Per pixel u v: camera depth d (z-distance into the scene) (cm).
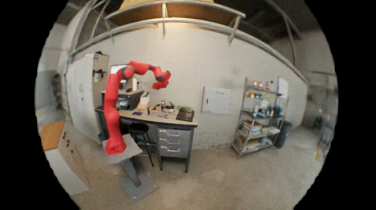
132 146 63.8
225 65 137.2
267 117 116.2
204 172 109.1
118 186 53.5
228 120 157.0
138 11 86.1
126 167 57.7
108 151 45.0
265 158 110.2
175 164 124.0
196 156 146.8
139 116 92.0
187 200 60.4
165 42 127.2
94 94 100.8
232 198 54.1
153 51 129.5
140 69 65.0
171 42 127.6
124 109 104.5
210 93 136.4
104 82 125.5
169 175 99.9
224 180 89.0
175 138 92.6
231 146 165.6
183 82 141.2
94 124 104.2
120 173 76.4
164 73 89.4
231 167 113.2
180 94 144.8
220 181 88.4
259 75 141.3
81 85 84.6
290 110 166.1
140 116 92.4
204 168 117.6
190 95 145.6
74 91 88.5
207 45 130.1
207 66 137.2
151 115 95.9
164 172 104.1
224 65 137.2
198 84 142.5
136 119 85.8
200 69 137.9
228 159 134.0
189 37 126.6
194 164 126.8
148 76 137.4
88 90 91.6
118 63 129.4
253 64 136.9
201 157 144.3
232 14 86.2
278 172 59.9
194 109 150.4
